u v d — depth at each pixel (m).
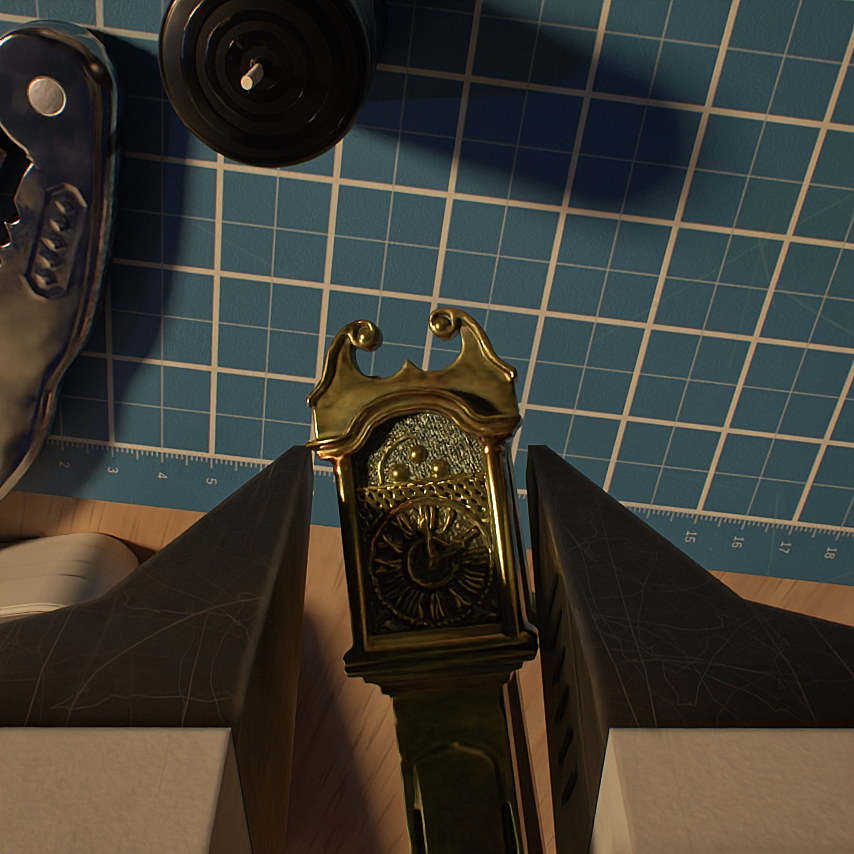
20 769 0.078
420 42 0.210
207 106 0.168
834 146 0.218
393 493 0.128
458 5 0.206
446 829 0.124
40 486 0.268
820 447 0.256
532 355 0.245
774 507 0.266
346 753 0.320
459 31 0.208
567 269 0.234
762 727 0.084
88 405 0.255
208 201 0.228
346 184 0.225
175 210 0.229
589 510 0.120
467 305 0.239
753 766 0.078
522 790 0.148
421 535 0.128
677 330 0.241
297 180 0.225
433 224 0.229
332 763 0.323
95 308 0.231
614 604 0.099
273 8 0.159
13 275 0.225
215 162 0.223
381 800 0.331
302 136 0.170
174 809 0.075
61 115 0.207
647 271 0.234
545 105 0.215
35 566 0.263
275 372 0.249
